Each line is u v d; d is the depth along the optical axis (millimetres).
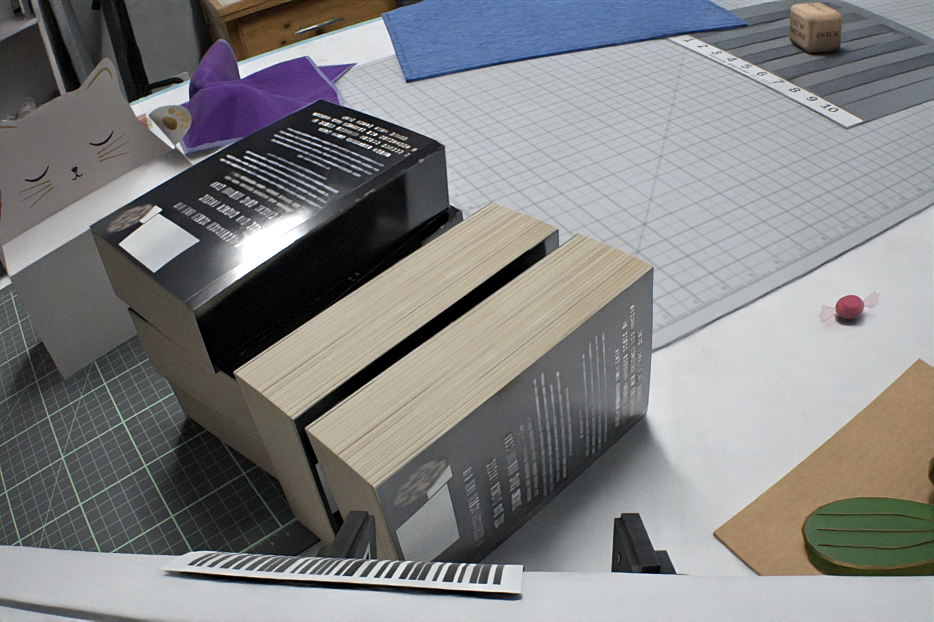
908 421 399
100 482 442
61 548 403
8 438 482
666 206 594
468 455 322
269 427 345
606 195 616
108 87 493
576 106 750
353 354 341
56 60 2022
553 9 985
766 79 756
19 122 455
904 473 373
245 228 376
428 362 336
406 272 385
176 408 486
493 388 319
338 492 333
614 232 575
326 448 307
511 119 743
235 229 375
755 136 666
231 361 368
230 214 384
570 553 375
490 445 331
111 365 530
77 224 496
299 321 393
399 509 304
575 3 997
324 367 335
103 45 2326
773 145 651
